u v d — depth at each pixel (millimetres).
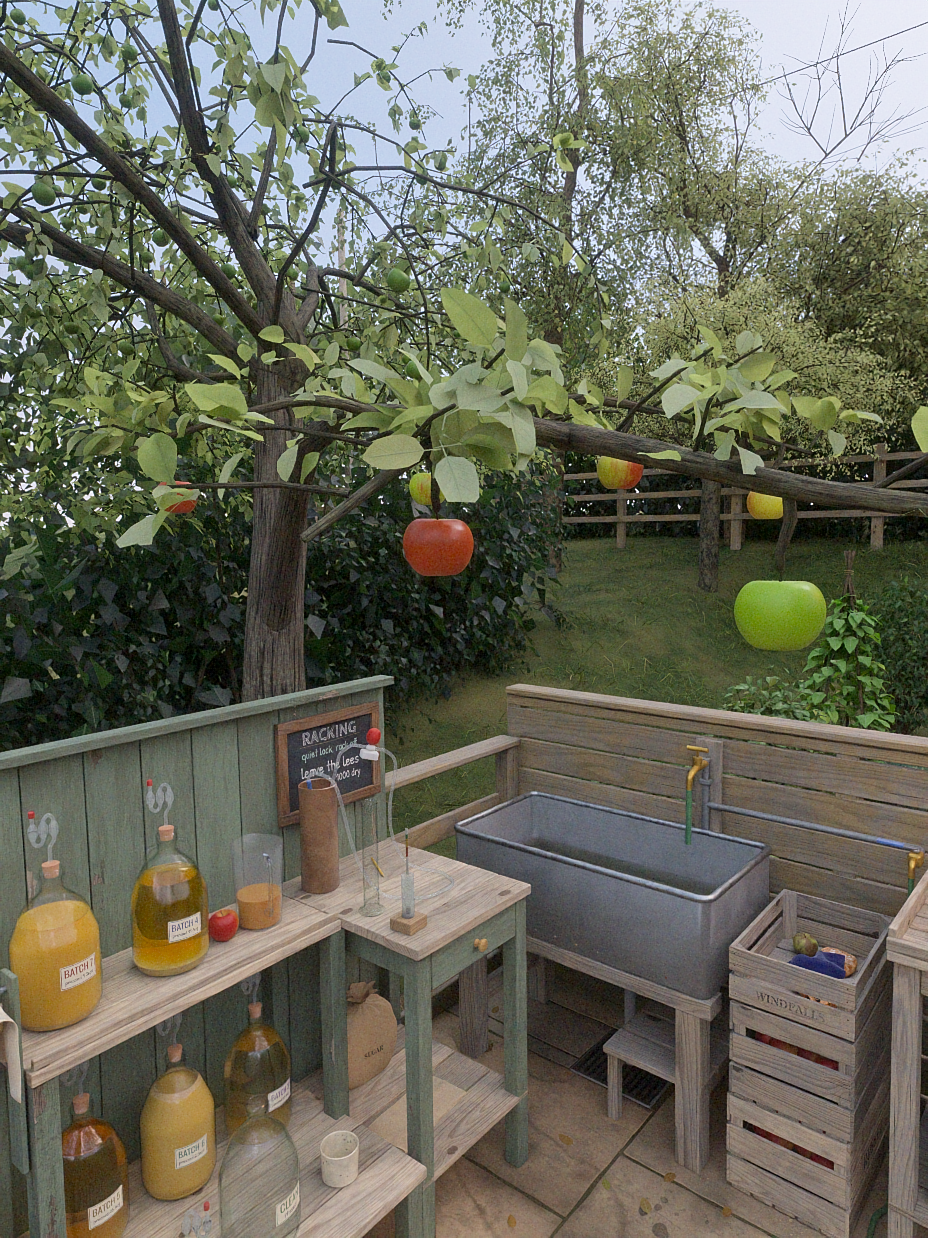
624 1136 2575
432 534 797
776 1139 2327
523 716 3414
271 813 2380
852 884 2651
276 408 1502
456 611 7296
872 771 2580
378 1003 2528
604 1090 2781
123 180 2358
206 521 5013
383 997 2756
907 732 6958
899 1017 2021
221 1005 2289
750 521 13946
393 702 6888
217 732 2224
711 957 2358
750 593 717
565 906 2632
